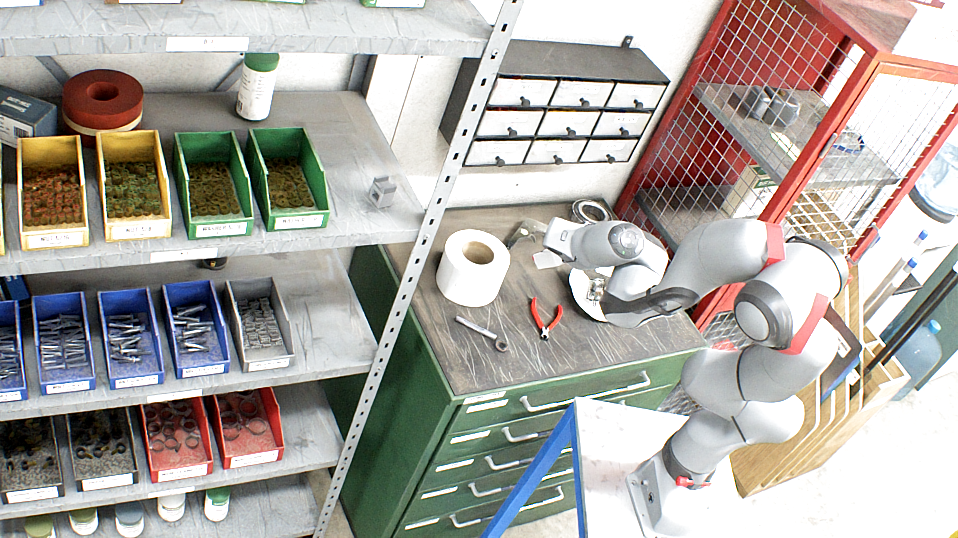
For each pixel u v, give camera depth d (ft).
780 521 9.667
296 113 5.366
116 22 3.233
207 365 5.132
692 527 5.238
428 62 5.942
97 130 4.436
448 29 4.033
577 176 7.651
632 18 6.440
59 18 3.135
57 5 3.200
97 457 5.829
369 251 6.767
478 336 6.157
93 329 5.165
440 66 6.016
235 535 7.106
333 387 7.864
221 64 5.207
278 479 7.683
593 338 6.523
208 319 5.538
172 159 4.553
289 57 5.401
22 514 5.345
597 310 6.764
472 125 4.429
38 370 4.605
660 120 7.549
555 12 6.076
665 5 6.477
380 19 3.900
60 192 4.139
